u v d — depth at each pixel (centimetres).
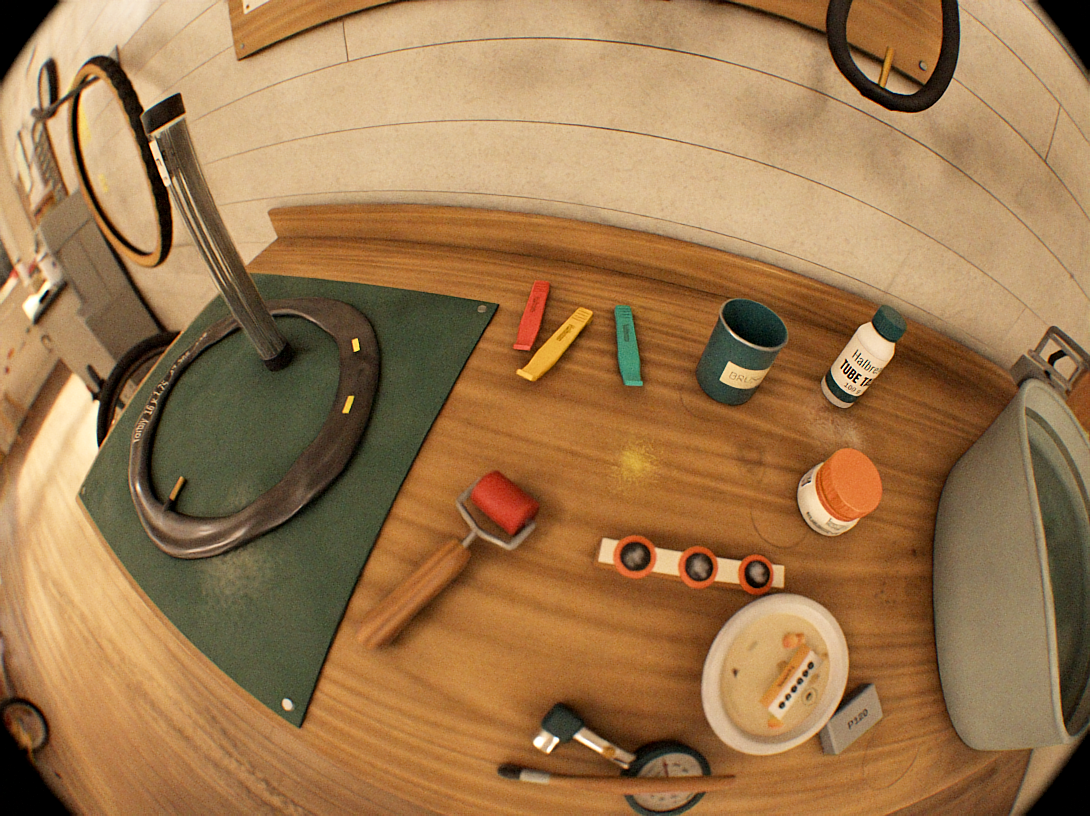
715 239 43.8
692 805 14.2
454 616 25.0
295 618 23.2
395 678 21.8
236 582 24.1
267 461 31.3
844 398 35.2
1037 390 21.1
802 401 37.1
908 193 28.0
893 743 14.8
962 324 35.7
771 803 14.5
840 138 27.7
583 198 44.9
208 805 39.8
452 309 43.7
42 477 99.7
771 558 27.3
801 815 13.0
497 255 51.3
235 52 28.4
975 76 11.4
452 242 52.3
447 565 24.9
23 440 111.1
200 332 42.8
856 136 26.6
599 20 26.4
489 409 35.9
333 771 65.1
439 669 22.5
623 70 30.6
